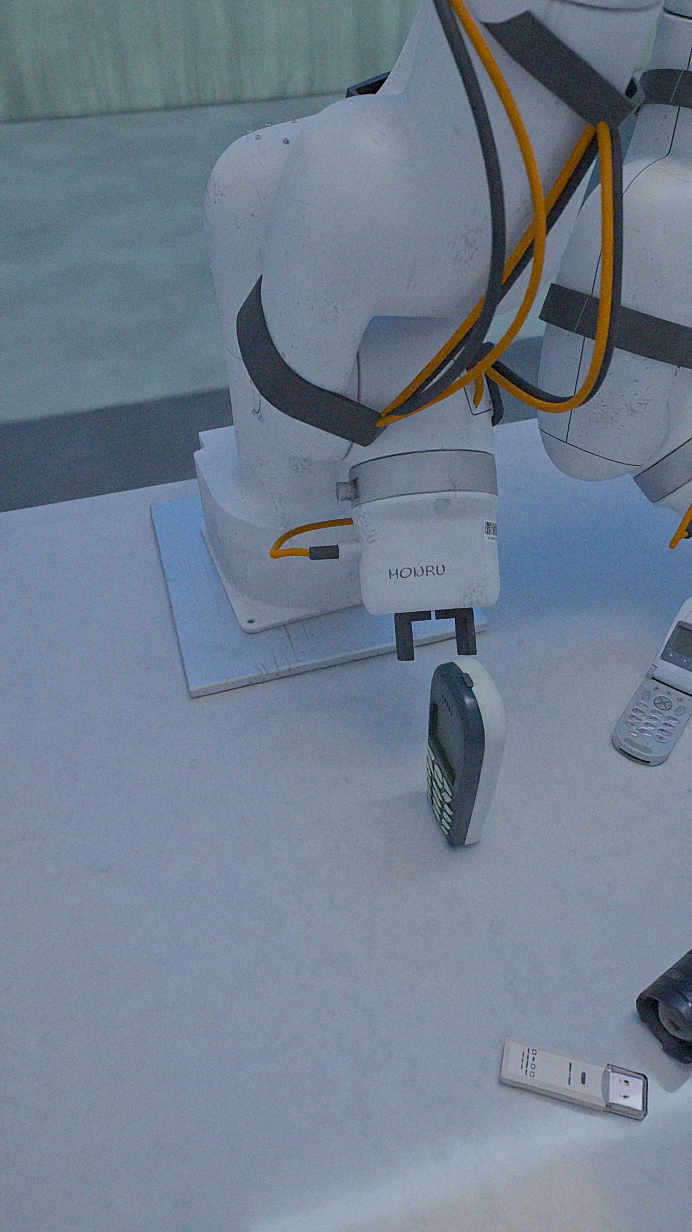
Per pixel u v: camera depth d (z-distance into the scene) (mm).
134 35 4495
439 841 464
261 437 512
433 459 406
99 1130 365
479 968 413
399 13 4802
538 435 760
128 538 659
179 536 645
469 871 451
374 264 329
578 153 301
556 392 479
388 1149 359
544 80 281
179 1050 388
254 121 4581
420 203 319
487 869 451
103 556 644
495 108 294
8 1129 366
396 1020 396
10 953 421
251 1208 344
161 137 4377
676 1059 378
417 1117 367
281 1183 350
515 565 631
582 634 578
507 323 2789
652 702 521
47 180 3892
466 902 438
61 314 2871
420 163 316
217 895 442
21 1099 374
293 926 430
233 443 601
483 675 394
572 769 497
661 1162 354
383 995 404
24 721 528
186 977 412
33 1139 363
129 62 4566
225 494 556
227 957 418
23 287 3034
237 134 4406
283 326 364
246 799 485
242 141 423
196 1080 379
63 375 2564
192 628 572
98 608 602
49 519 683
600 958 416
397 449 409
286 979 410
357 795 486
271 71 4795
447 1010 399
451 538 420
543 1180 350
